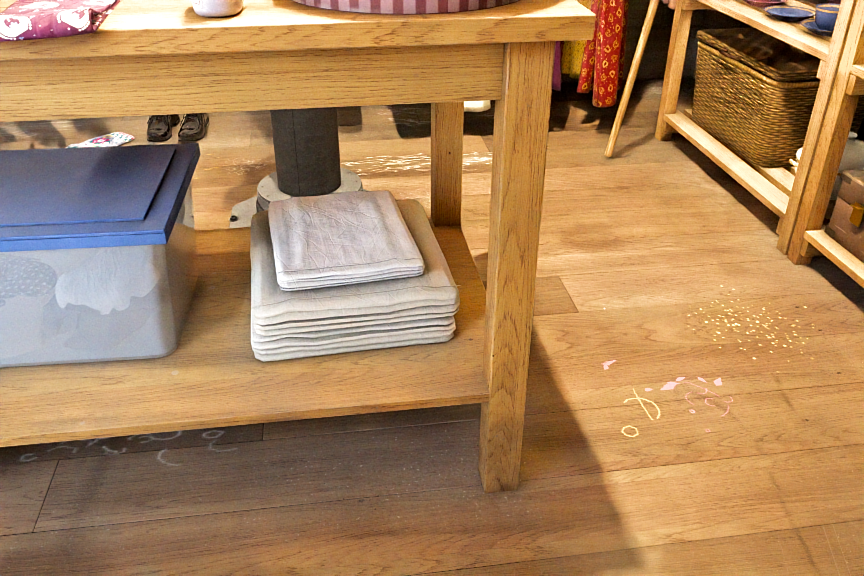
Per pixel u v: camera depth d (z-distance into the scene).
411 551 1.241
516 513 1.309
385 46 0.889
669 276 1.979
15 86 0.904
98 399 1.214
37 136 2.818
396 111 3.061
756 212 2.299
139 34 0.843
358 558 1.229
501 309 1.146
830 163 1.882
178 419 1.174
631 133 2.862
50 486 1.356
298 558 1.228
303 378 1.261
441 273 1.331
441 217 1.714
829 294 1.907
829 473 1.389
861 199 1.819
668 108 2.732
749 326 1.787
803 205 1.974
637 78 3.434
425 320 1.316
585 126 2.924
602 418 1.514
